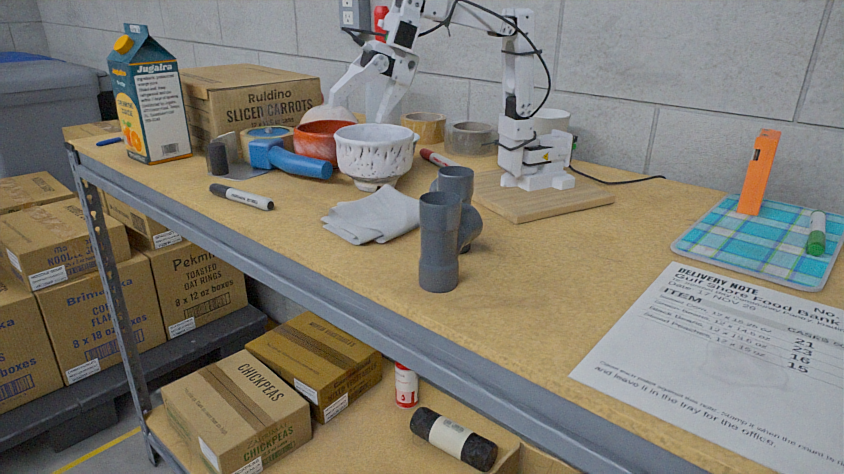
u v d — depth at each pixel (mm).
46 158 2258
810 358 481
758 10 804
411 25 667
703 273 624
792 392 440
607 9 946
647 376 456
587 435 451
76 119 2293
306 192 861
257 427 1245
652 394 436
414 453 1333
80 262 1526
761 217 770
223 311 1904
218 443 1201
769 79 821
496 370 499
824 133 796
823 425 406
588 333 515
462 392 526
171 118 983
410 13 663
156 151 979
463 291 584
